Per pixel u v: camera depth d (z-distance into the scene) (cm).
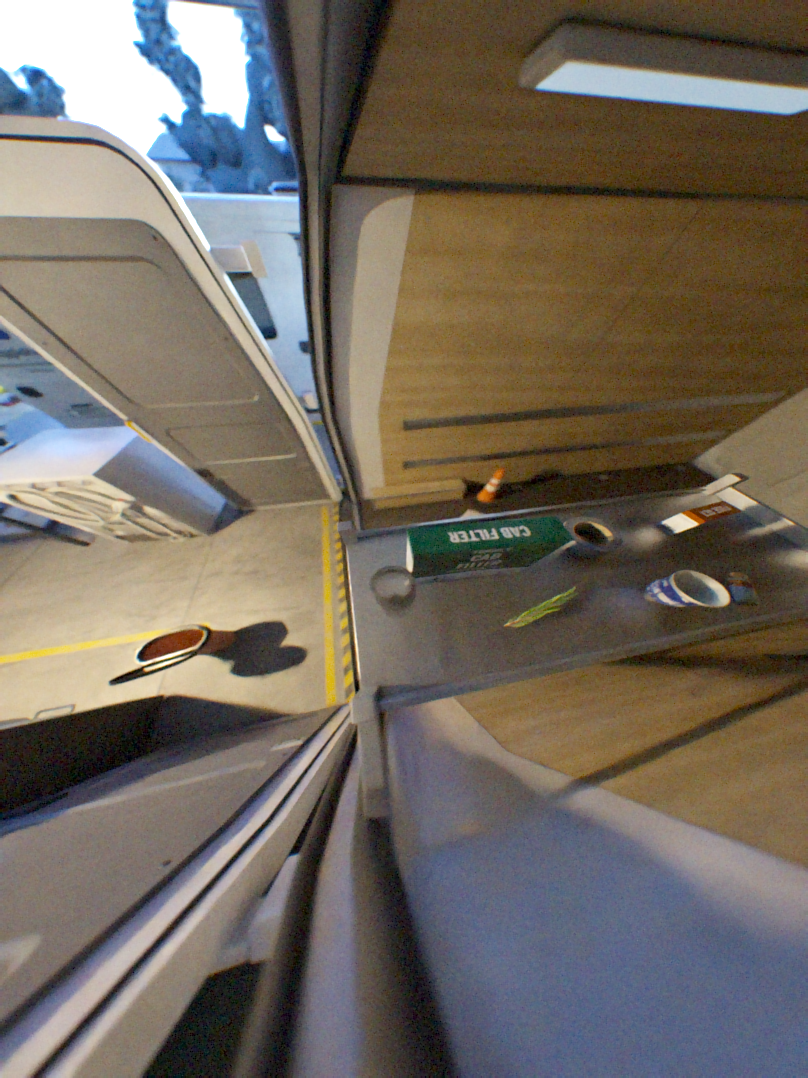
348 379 120.4
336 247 77.4
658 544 55.1
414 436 165.1
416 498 210.0
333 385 122.2
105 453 133.6
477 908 17.9
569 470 240.2
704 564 51.6
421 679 37.3
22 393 248.2
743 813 21.5
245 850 34.7
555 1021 11.8
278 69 24.3
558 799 28.6
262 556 181.1
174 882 31.6
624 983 12.5
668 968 12.8
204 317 92.7
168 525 170.9
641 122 37.9
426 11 20.9
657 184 70.2
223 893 28.6
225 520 205.2
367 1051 9.5
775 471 212.8
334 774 42.9
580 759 37.3
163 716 118.3
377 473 193.7
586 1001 12.2
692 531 57.8
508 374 133.1
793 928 13.3
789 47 24.1
